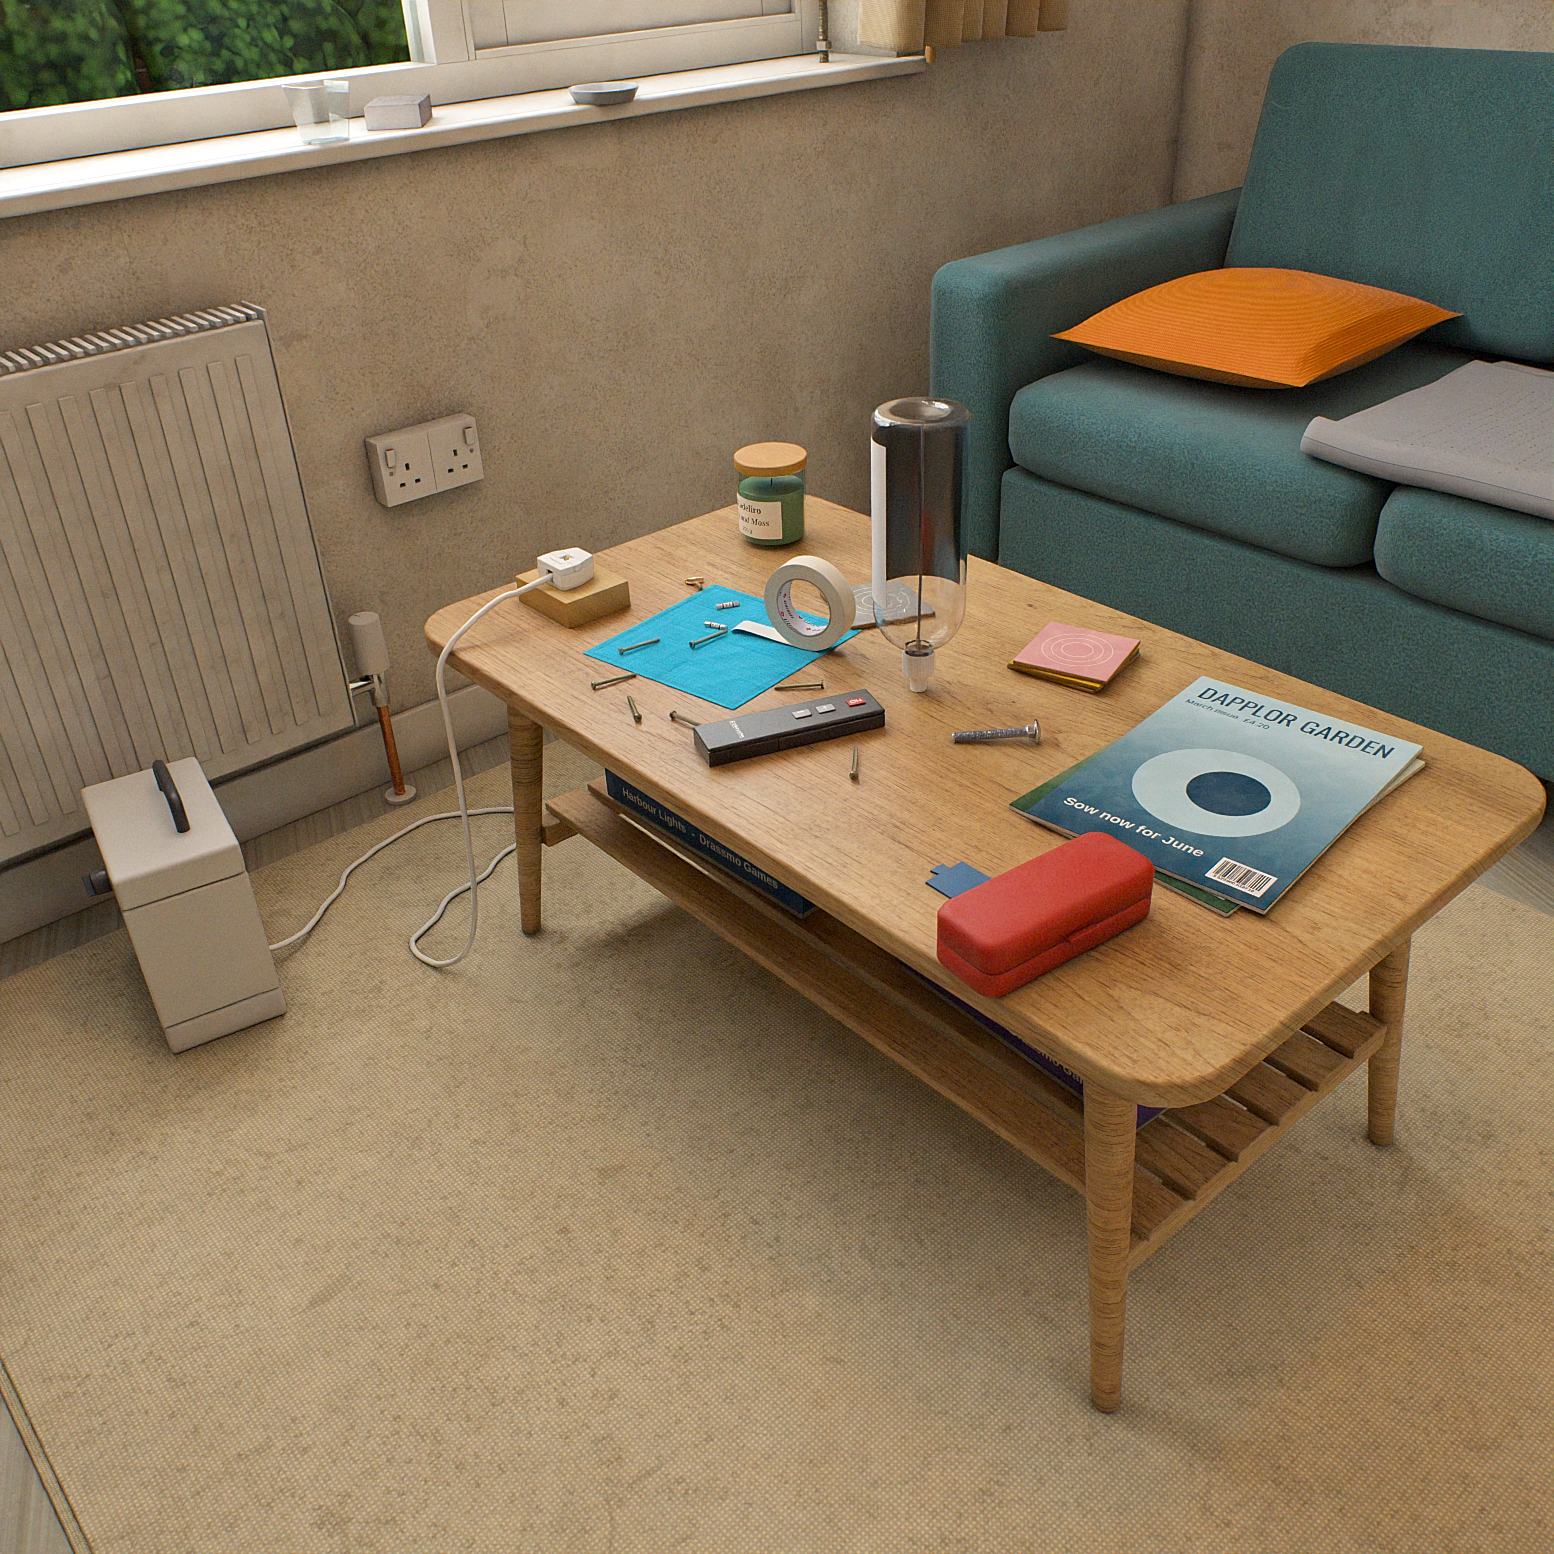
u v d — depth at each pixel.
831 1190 1.404
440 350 1.901
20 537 1.559
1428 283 2.108
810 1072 1.543
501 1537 1.120
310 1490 1.159
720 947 1.729
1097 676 1.358
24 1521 1.153
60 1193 1.438
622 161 1.972
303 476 1.843
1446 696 1.774
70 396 1.536
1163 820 1.160
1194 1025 0.971
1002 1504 1.127
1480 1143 1.420
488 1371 1.247
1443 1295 1.273
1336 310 1.968
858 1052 1.566
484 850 1.922
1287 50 2.228
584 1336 1.274
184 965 1.560
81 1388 1.247
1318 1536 1.094
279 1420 1.214
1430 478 1.689
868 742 1.301
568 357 2.034
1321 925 1.055
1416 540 1.714
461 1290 1.321
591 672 1.438
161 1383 1.249
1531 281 2.005
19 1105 1.547
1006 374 2.134
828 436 2.425
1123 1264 1.119
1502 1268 1.294
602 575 1.563
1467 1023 1.565
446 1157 1.460
